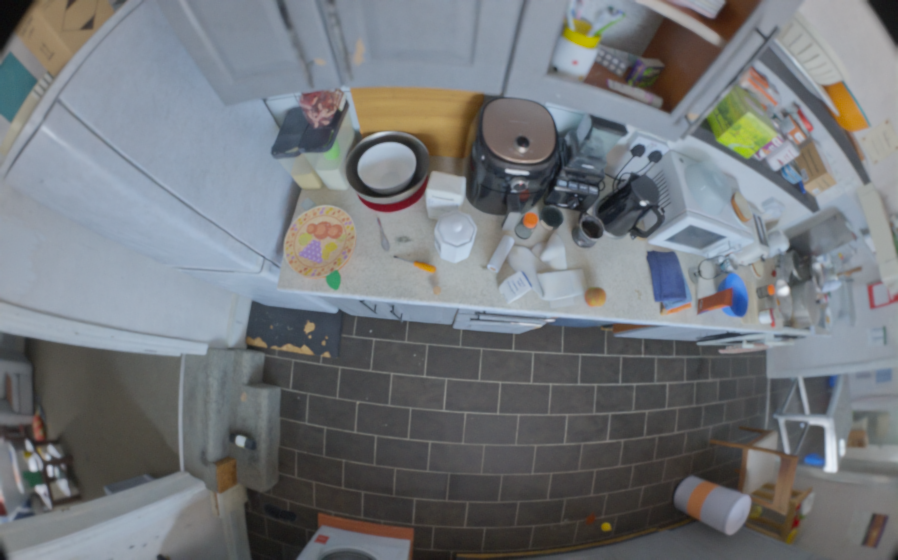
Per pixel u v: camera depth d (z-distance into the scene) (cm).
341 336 176.0
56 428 96.1
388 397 170.6
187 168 47.7
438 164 101.5
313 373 171.1
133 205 36.8
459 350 178.4
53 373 108.3
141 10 15.1
